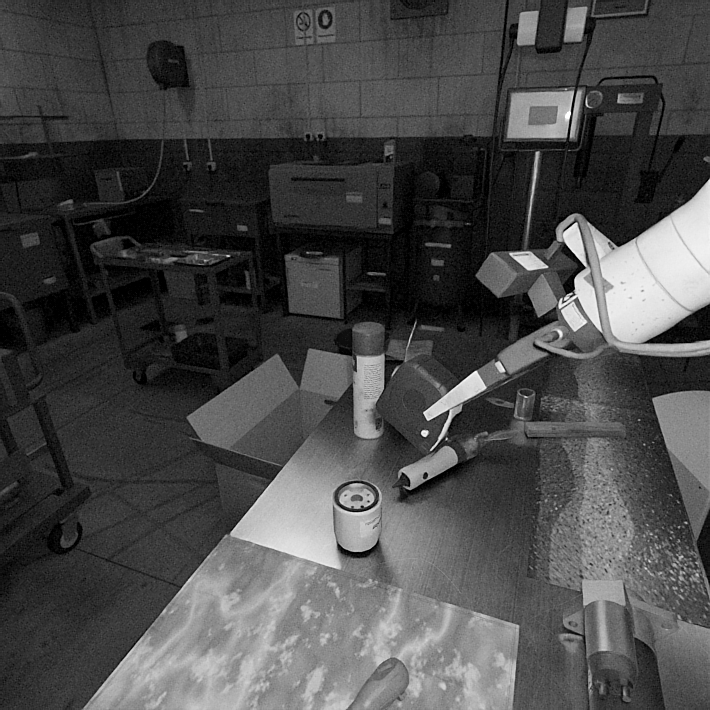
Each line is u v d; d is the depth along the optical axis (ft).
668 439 5.428
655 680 1.682
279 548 2.501
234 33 12.595
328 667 1.944
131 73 14.118
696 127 10.016
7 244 10.590
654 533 2.545
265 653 2.000
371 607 2.182
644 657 1.735
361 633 2.071
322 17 11.682
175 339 10.355
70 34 13.289
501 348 4.652
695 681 1.877
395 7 11.026
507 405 3.712
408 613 2.152
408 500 2.802
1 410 5.270
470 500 2.794
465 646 2.012
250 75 12.896
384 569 2.372
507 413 3.618
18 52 12.117
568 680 1.888
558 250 1.442
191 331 12.522
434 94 11.507
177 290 14.938
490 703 1.814
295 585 2.293
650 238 1.146
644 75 9.073
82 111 13.944
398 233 11.729
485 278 1.338
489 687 1.865
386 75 11.712
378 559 2.427
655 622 1.891
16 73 12.142
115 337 12.248
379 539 2.544
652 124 10.256
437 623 2.107
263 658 1.981
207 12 12.624
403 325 12.650
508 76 10.828
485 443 3.175
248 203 12.310
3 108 11.980
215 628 2.103
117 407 9.180
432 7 10.772
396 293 13.957
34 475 6.330
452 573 2.345
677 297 1.121
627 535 2.531
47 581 5.674
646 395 3.813
